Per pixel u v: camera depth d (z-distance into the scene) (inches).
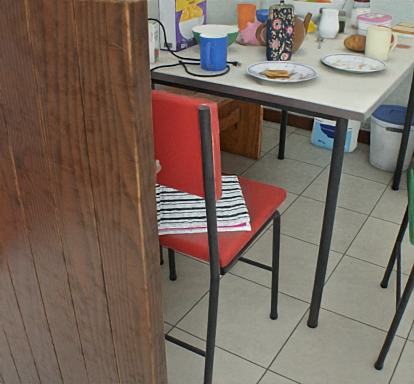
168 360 57.28
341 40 70.41
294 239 78.83
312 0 80.83
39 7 25.81
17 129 31.19
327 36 71.15
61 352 41.24
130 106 25.51
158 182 41.82
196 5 63.97
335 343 59.54
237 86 50.74
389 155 97.57
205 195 39.02
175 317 63.58
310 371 55.80
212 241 41.53
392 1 95.51
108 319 35.08
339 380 54.54
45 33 26.39
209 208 39.54
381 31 58.79
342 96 48.38
